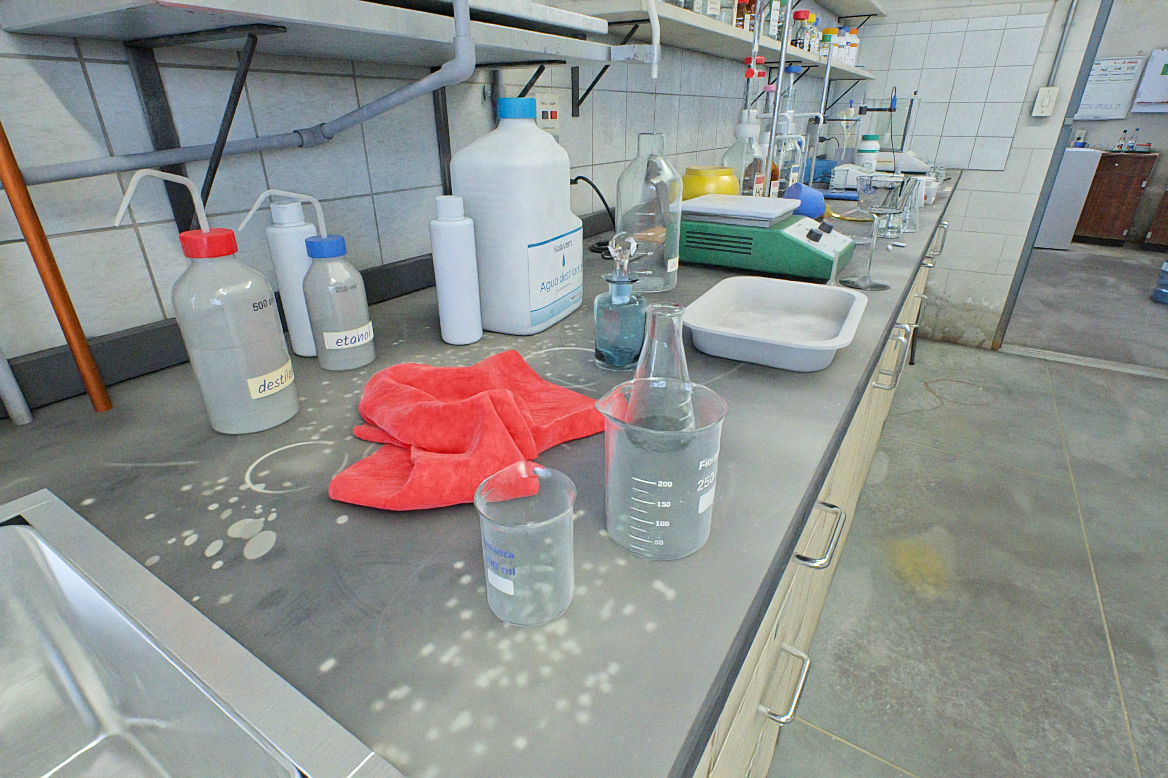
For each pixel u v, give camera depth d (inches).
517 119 26.82
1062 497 75.26
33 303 21.42
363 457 18.58
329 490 16.41
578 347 27.29
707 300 28.76
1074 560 64.65
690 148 67.00
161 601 13.00
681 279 38.43
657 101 57.88
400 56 27.75
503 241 26.64
